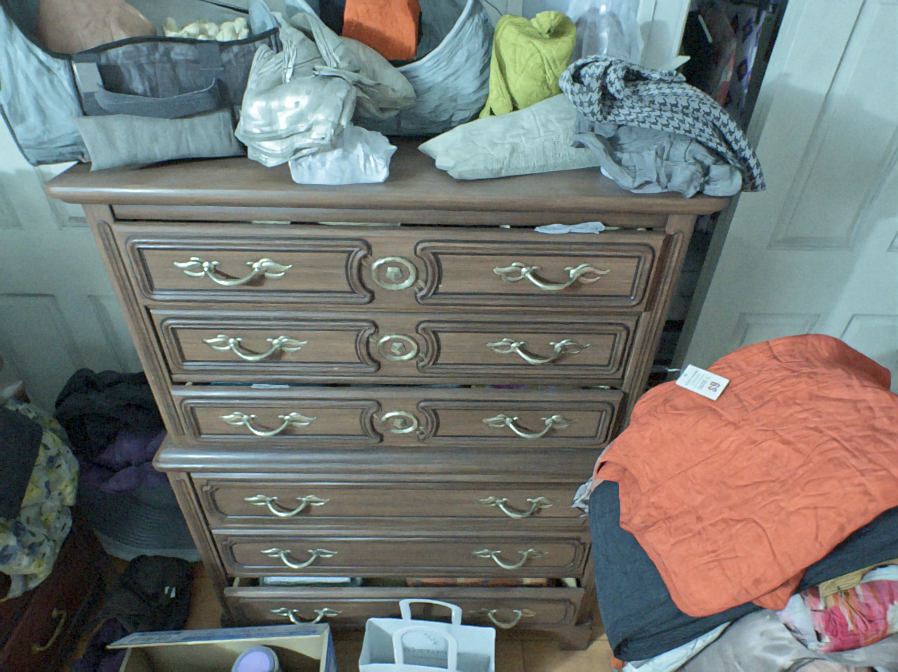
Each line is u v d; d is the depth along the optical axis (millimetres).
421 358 1021
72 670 1345
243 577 1444
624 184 810
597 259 882
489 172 843
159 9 944
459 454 1153
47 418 1349
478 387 1163
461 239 859
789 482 634
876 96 1273
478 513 1256
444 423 1086
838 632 666
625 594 753
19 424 1162
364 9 916
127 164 820
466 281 903
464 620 1453
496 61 923
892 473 574
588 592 1450
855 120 1303
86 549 1567
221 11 982
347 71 800
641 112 815
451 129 988
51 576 1421
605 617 764
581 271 891
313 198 811
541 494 1220
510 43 926
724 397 779
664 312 967
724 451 723
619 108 827
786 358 778
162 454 1137
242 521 1255
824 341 802
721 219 1511
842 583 650
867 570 644
